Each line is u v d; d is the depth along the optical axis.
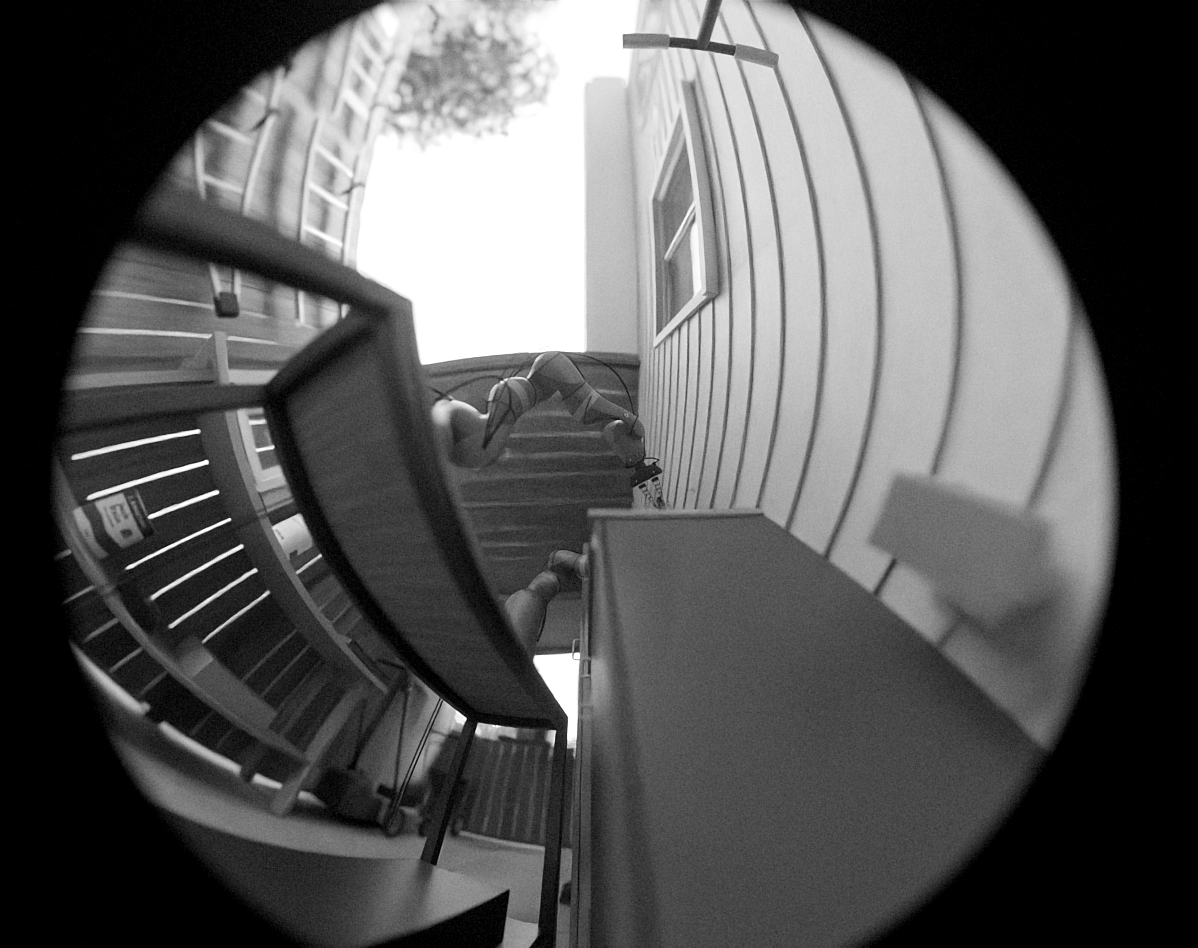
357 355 0.199
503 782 1.362
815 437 0.328
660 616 0.232
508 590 2.516
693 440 0.904
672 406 1.118
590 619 0.601
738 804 0.062
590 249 1.488
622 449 0.837
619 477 2.159
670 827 0.059
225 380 0.234
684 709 0.133
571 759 1.658
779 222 0.242
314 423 0.229
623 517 0.479
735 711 0.123
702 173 0.353
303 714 0.522
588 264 1.551
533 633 0.715
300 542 0.578
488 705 0.541
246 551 0.475
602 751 0.127
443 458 0.260
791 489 0.394
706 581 0.280
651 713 0.134
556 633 2.903
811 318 0.269
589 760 0.470
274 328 0.483
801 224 0.196
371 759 0.786
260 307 0.373
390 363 0.180
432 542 0.301
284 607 0.600
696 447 0.879
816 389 0.302
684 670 0.167
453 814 0.963
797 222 0.202
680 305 1.115
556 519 2.243
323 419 0.228
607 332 1.750
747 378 0.509
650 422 1.549
